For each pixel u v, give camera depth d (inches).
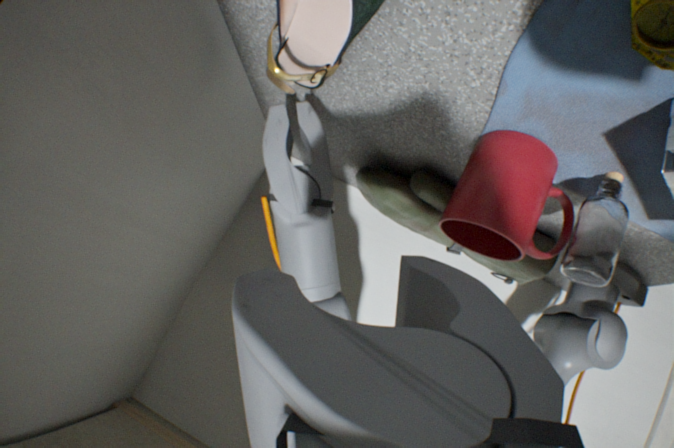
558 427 2.72
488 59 10.03
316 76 10.69
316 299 14.55
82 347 15.48
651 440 21.18
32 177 9.68
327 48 11.59
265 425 4.29
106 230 13.91
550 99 10.12
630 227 13.63
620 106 8.95
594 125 10.07
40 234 10.84
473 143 14.19
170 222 18.16
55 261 11.95
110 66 10.54
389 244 25.17
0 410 11.34
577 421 22.21
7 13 6.59
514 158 11.72
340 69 13.98
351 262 24.86
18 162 9.01
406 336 4.01
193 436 22.05
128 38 10.63
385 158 19.27
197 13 12.88
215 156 19.29
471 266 24.80
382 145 18.10
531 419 2.82
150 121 13.48
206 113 16.68
